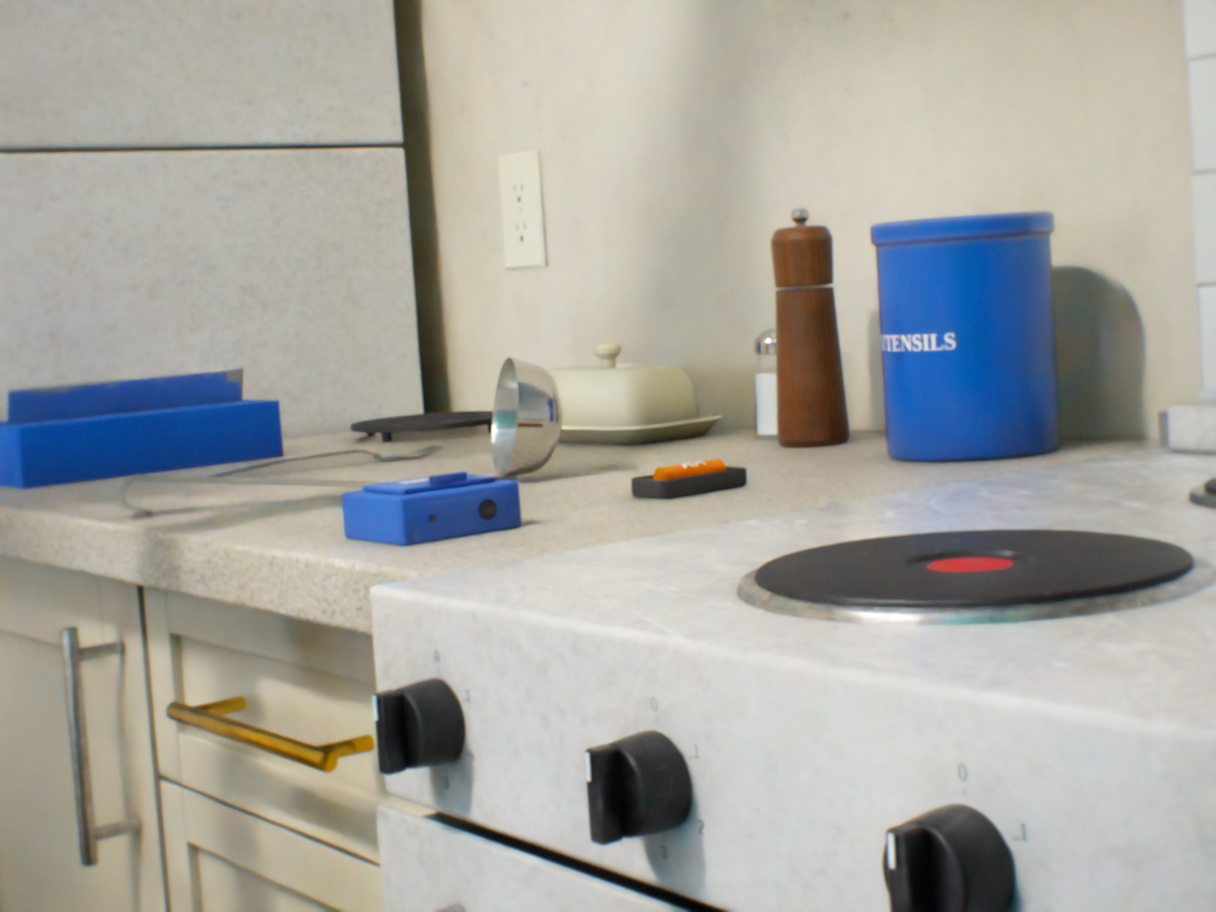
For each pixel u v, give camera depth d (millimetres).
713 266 1676
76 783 1319
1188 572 740
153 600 1288
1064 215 1362
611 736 740
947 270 1241
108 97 1774
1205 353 1267
